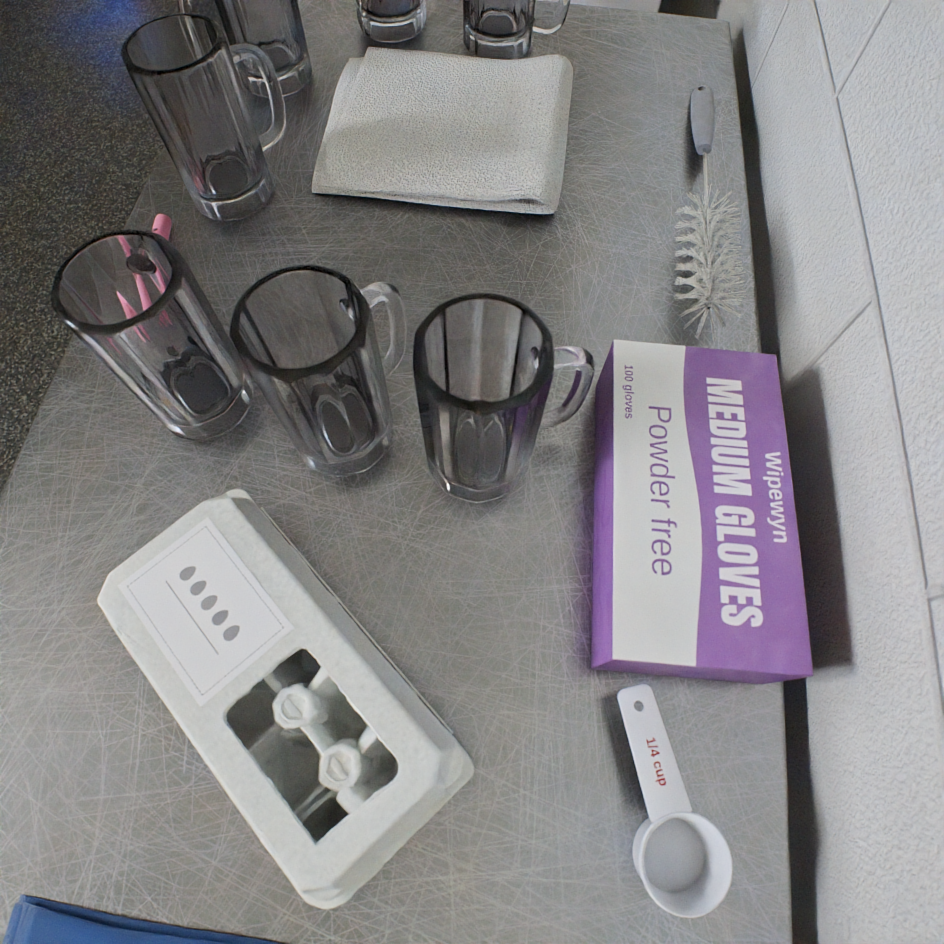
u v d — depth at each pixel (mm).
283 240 554
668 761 358
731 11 765
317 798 344
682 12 1055
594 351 509
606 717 397
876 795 327
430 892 357
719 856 345
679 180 590
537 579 433
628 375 424
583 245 555
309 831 353
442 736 350
